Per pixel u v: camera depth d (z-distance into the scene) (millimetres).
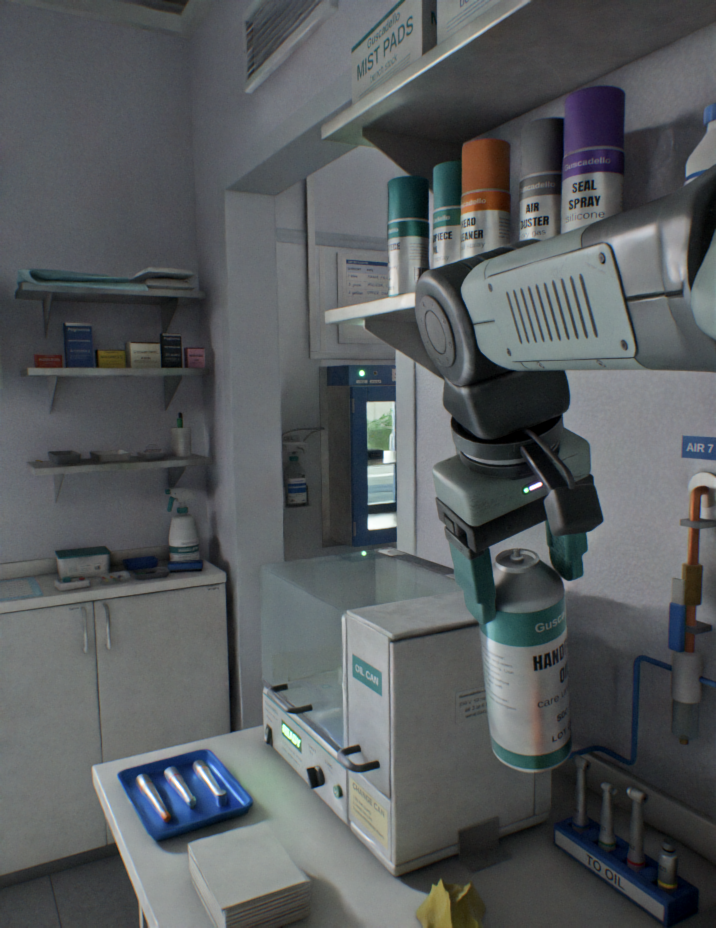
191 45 2399
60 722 2154
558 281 299
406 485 1444
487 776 912
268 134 1900
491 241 984
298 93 1750
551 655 555
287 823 984
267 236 2288
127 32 2324
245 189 2211
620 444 988
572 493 404
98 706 2202
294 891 798
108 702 2213
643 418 953
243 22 1957
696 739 917
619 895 837
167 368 2252
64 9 2215
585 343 298
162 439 2502
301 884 800
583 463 486
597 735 1061
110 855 2325
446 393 465
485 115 1099
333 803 991
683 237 222
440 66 929
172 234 2450
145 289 2123
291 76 1776
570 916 805
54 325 2309
